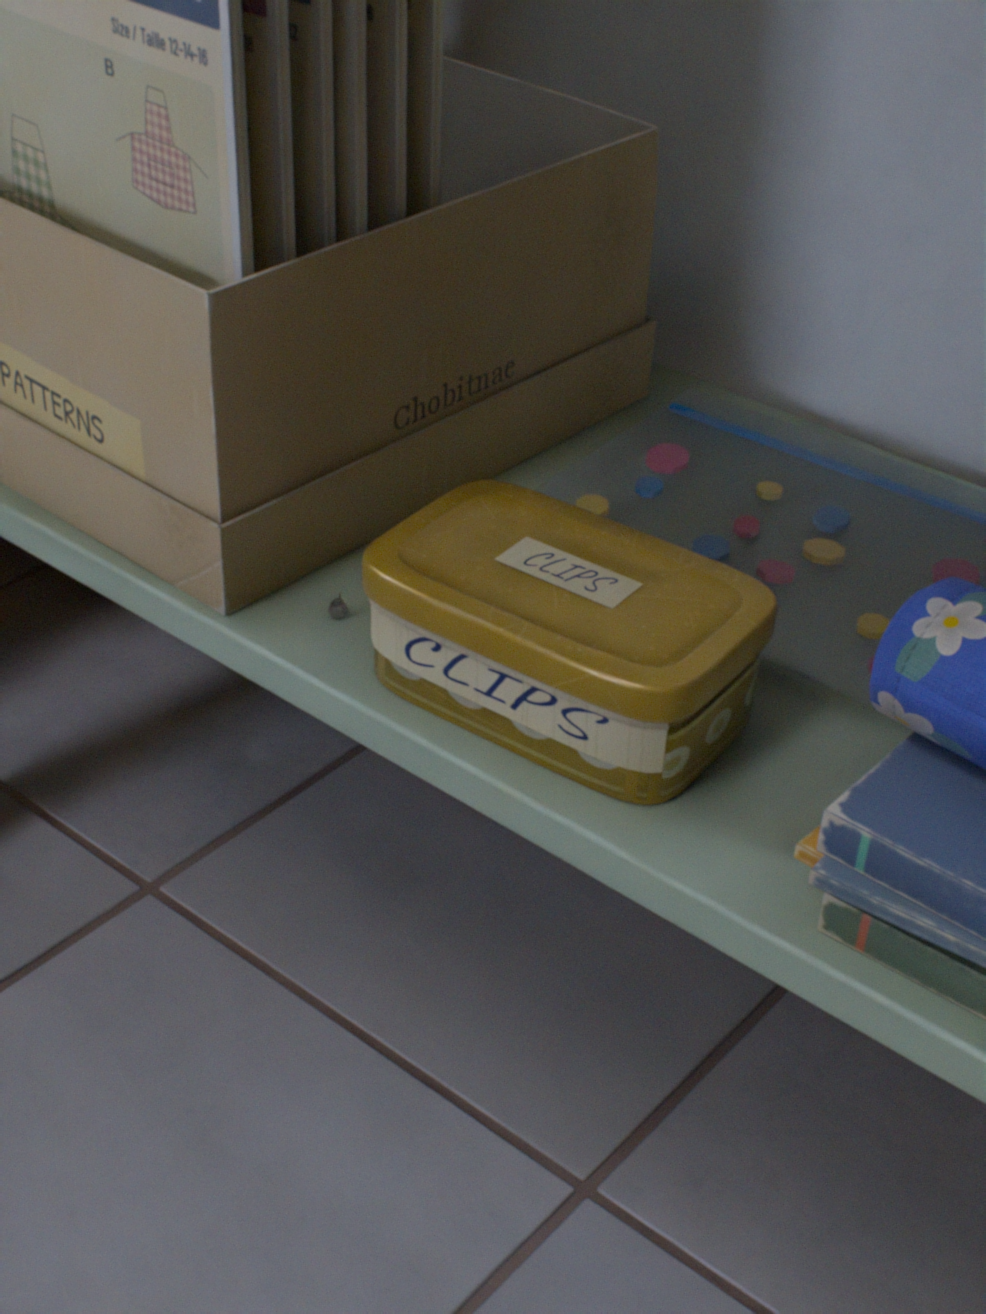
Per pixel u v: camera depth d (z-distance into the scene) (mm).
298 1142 689
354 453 612
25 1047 723
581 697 505
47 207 600
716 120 718
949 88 647
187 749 886
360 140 558
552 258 651
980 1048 447
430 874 817
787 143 701
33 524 638
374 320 591
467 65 722
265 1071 718
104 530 621
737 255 740
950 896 446
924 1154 696
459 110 735
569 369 683
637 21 722
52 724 899
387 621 545
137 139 548
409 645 543
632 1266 649
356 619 594
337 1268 643
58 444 618
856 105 675
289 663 572
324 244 569
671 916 501
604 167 653
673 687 492
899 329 705
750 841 509
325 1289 636
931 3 638
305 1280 639
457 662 533
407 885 811
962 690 461
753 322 750
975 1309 639
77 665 941
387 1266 645
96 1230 653
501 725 535
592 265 672
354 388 597
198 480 574
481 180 744
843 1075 727
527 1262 648
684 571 544
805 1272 649
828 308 722
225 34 502
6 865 812
